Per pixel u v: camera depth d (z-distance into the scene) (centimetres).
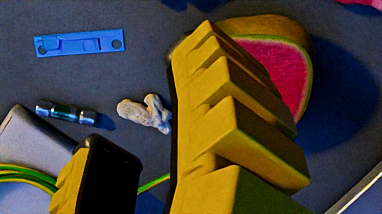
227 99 7.9
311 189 40.2
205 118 8.1
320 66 34.4
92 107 36.5
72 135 37.8
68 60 34.6
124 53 34.2
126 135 37.7
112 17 32.9
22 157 36.7
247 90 8.6
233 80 8.4
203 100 8.6
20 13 32.7
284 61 28.4
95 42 33.8
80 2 32.3
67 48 34.0
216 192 6.5
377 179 37.6
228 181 6.5
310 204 41.0
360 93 35.4
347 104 35.9
